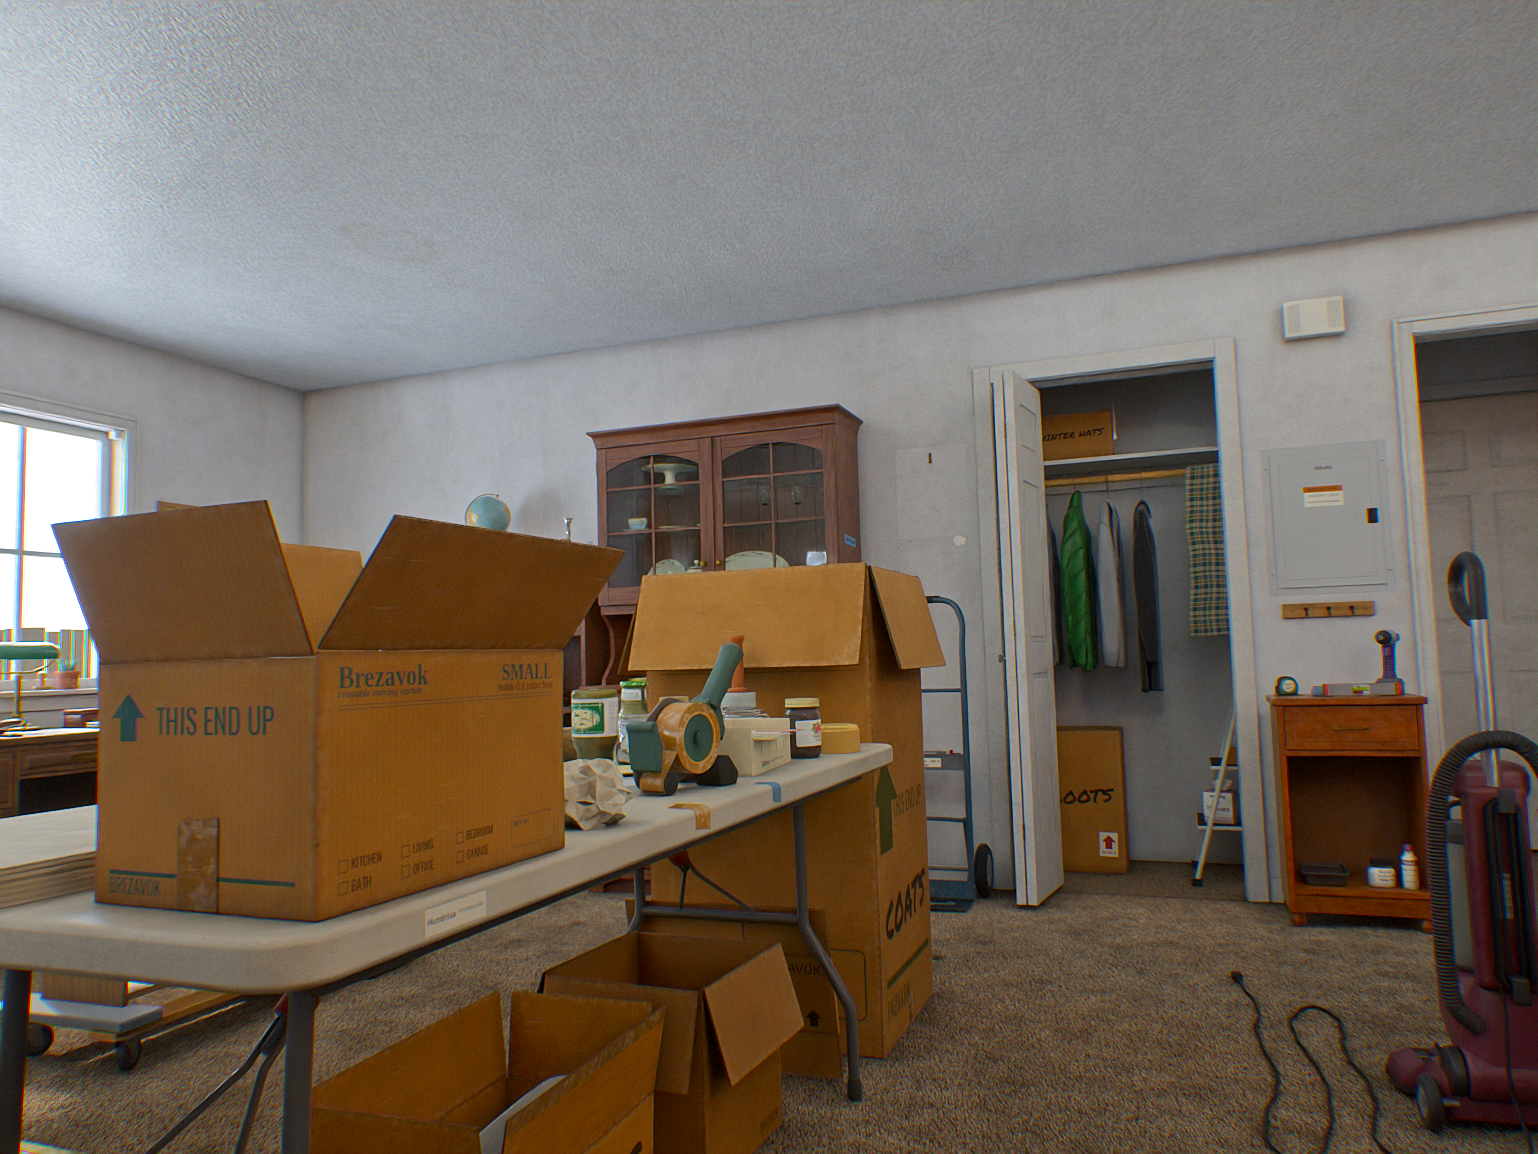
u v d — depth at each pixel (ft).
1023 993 9.901
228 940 2.766
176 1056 8.892
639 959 7.774
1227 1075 7.869
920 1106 7.506
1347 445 13.141
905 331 15.233
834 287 14.494
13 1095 3.855
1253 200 12.051
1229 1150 6.711
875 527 15.208
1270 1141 6.806
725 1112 6.526
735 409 16.096
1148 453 15.271
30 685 14.576
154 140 9.992
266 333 15.759
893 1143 6.936
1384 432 13.012
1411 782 12.145
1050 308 14.530
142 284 13.649
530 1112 4.859
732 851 8.911
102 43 8.442
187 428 16.823
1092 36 8.737
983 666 14.546
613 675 15.570
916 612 9.646
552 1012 6.488
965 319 14.936
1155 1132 6.979
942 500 14.890
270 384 18.417
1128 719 16.108
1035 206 12.044
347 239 12.412
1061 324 14.464
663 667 8.902
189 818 3.091
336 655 3.002
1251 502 13.489
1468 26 8.749
